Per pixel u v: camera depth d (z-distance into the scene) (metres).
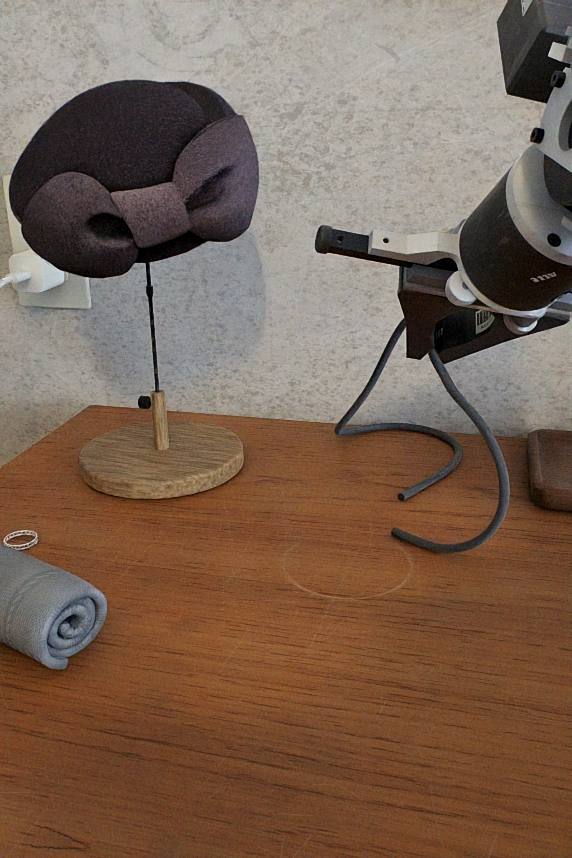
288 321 0.679
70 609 0.378
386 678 0.375
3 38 0.655
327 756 0.331
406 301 0.404
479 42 0.570
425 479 0.562
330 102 0.609
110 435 0.627
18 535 0.508
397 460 0.607
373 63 0.592
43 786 0.319
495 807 0.306
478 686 0.369
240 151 0.484
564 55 0.272
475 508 0.532
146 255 0.488
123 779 0.322
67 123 0.488
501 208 0.335
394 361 0.668
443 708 0.356
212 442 0.610
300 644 0.400
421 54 0.582
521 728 0.344
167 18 0.618
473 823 0.299
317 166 0.628
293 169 0.633
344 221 0.638
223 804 0.309
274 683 0.373
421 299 0.401
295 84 0.611
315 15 0.591
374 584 0.450
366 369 0.676
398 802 0.309
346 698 0.363
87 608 0.388
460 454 0.603
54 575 0.385
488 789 0.314
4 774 0.325
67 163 0.478
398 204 0.623
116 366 0.736
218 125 0.482
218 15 0.608
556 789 0.313
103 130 0.478
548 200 0.328
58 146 0.484
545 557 0.473
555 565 0.465
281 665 0.385
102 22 0.631
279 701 0.362
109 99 0.489
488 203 0.348
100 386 0.748
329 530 0.508
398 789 0.314
